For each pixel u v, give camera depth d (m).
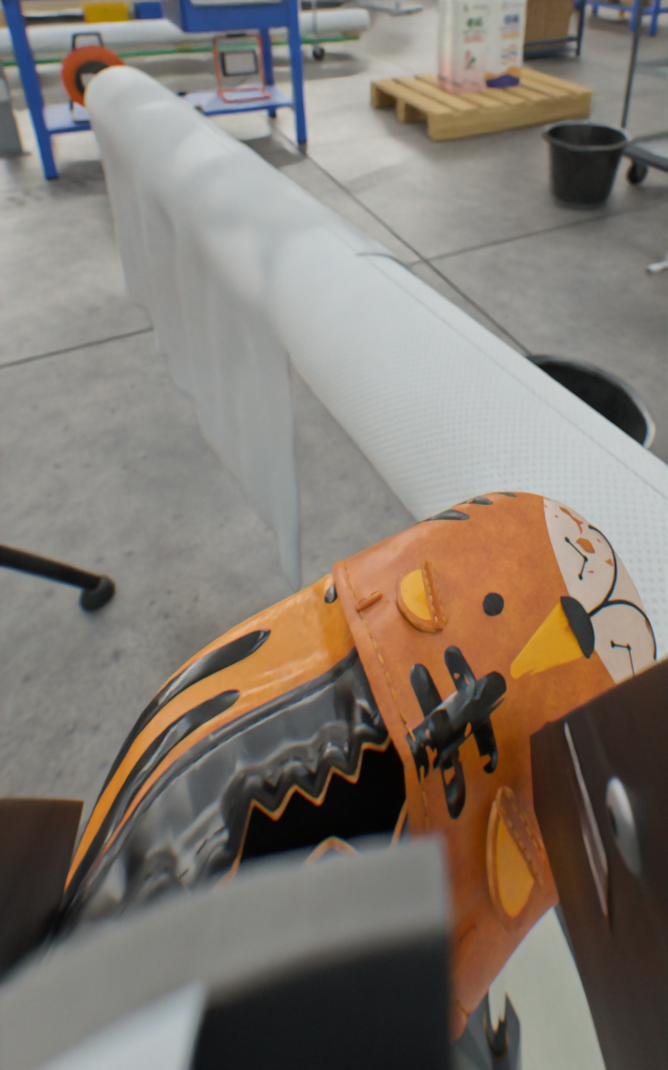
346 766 0.125
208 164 0.847
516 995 0.351
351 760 0.125
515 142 3.370
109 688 1.028
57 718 1.005
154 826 0.128
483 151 3.244
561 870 0.120
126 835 0.130
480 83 3.711
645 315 1.940
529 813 0.137
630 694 0.085
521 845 0.133
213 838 0.123
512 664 0.143
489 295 2.031
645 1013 0.093
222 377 0.863
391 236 2.394
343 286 0.582
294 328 0.596
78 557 1.218
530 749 0.136
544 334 1.848
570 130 2.754
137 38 4.521
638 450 0.413
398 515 1.298
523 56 5.045
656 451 1.456
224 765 0.133
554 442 0.407
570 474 0.387
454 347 0.493
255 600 1.141
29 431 1.503
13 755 0.980
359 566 0.159
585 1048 0.346
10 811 0.105
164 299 1.012
